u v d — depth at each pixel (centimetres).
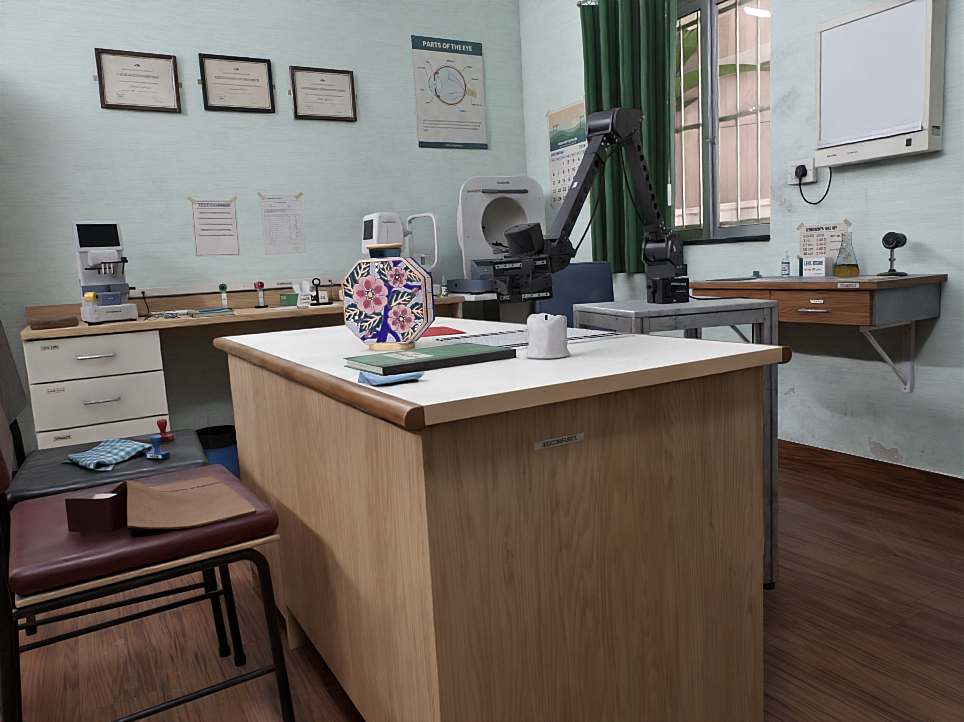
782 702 144.2
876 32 236.4
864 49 240.4
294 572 161.3
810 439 284.6
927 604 179.6
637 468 110.5
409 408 87.3
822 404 278.1
